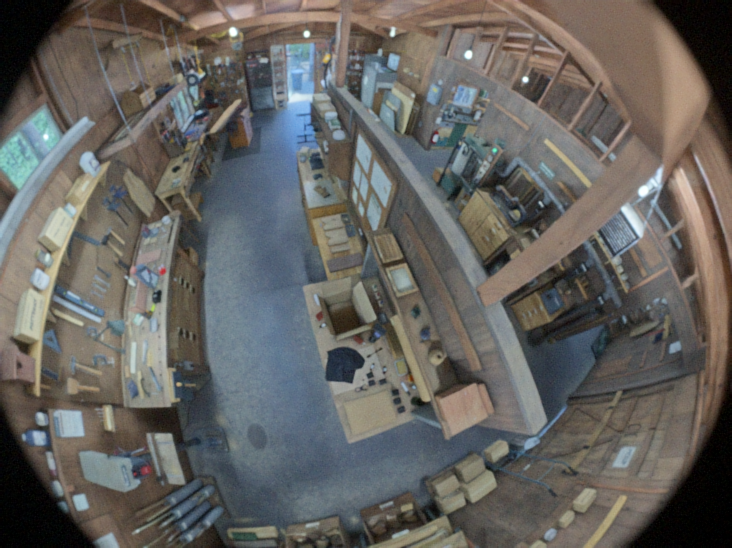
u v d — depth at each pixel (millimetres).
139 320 1384
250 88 4626
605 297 1656
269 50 4220
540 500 826
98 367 838
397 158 1223
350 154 1895
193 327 2048
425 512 1438
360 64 5501
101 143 1050
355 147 1747
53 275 503
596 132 3159
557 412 2100
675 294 750
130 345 1272
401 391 1533
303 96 6265
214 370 2070
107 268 1236
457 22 2392
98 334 866
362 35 4526
